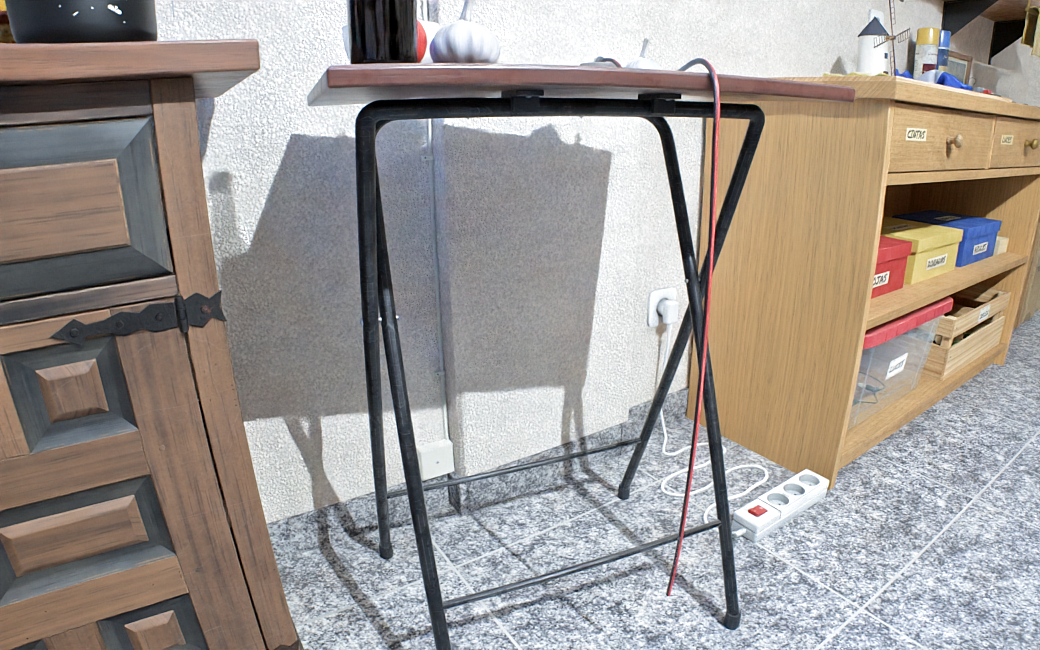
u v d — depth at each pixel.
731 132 1.188
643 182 1.204
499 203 0.988
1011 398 1.466
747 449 1.302
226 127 0.773
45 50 0.370
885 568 0.908
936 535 0.973
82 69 0.386
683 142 1.236
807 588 0.883
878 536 0.987
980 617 0.787
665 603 0.877
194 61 0.426
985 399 1.469
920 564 0.907
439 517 1.099
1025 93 2.335
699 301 0.823
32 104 0.392
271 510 0.953
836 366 1.080
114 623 0.527
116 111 0.425
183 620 0.566
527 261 1.048
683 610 0.860
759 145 1.137
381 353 0.993
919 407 1.312
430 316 1.025
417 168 0.942
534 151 0.997
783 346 1.179
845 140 0.980
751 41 1.274
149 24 0.459
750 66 1.292
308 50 0.803
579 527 1.066
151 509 0.523
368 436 1.019
